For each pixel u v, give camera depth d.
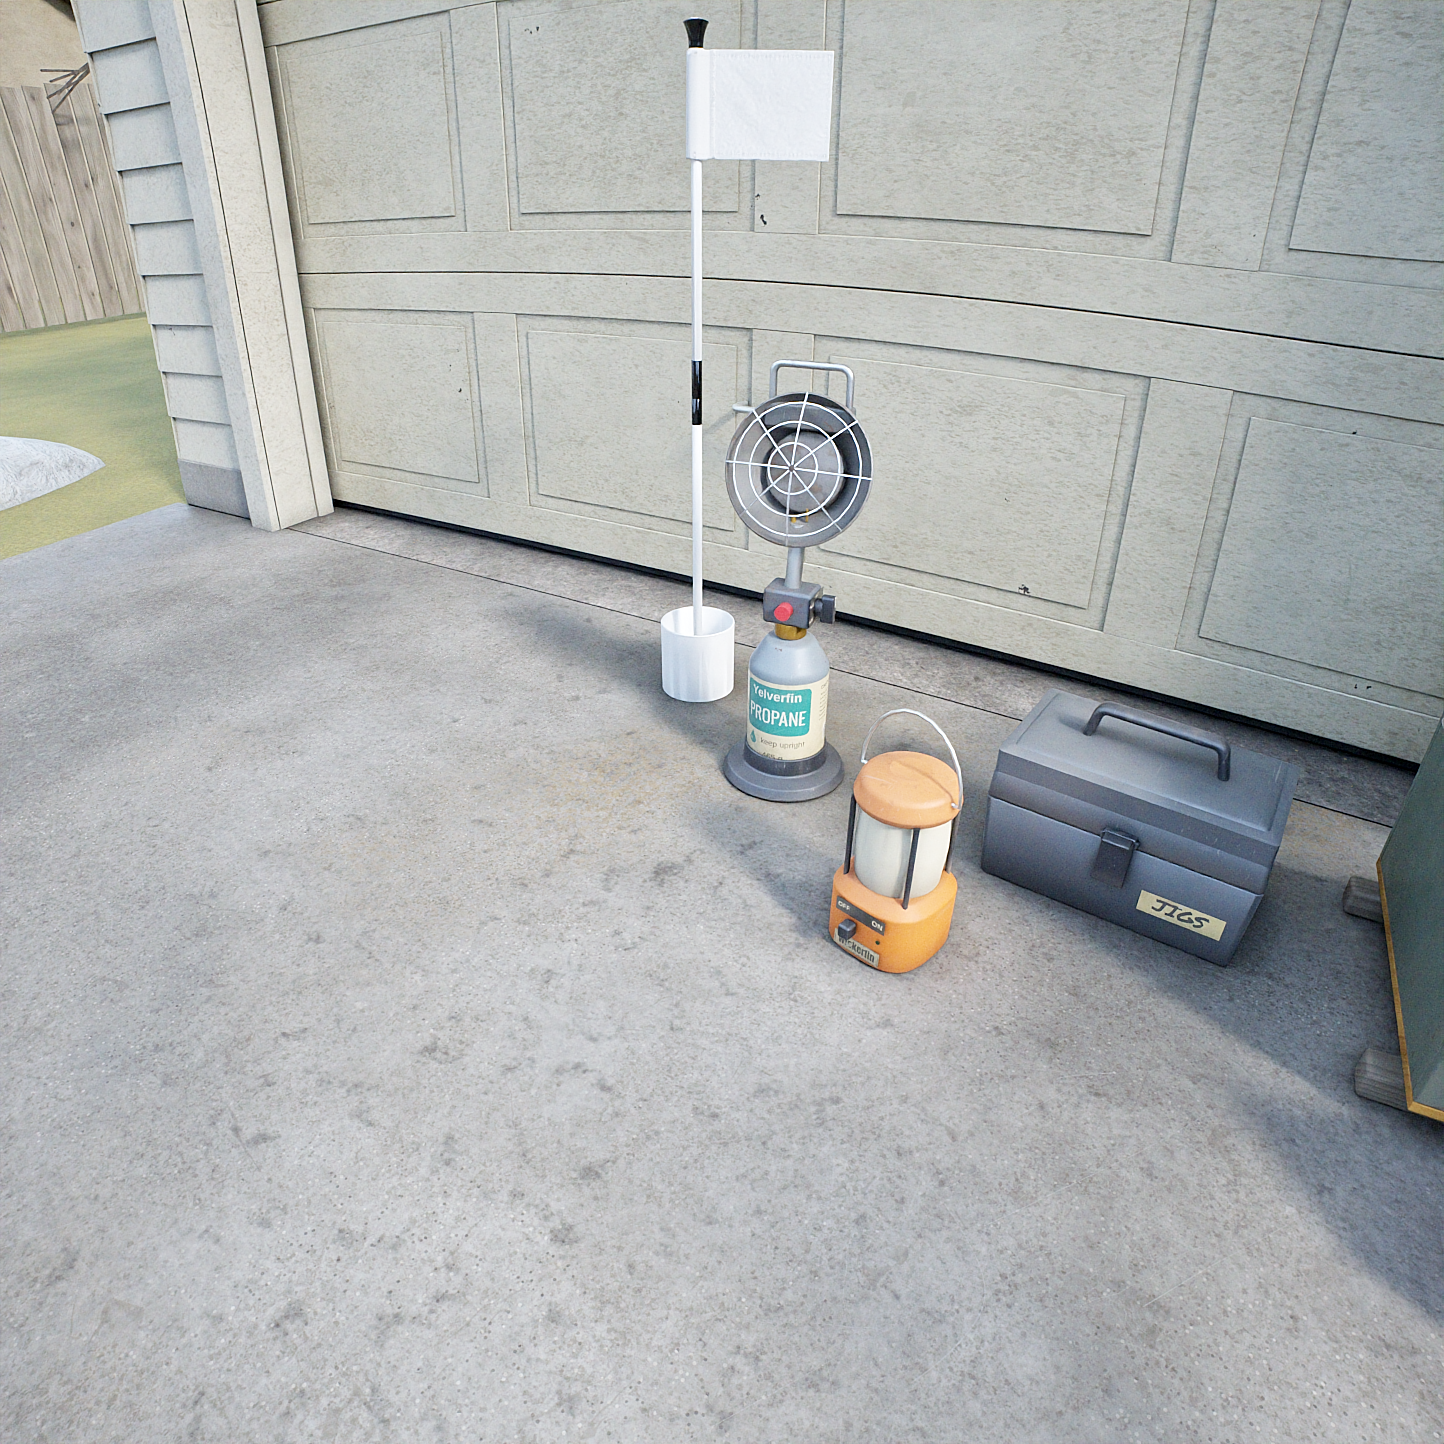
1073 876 0.979
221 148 1.701
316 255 1.893
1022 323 1.244
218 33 1.624
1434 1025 0.709
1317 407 1.093
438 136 1.599
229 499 2.193
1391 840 0.962
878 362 1.382
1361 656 1.189
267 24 1.682
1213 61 0.984
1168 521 1.258
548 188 1.535
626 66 1.361
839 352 1.410
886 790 0.845
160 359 2.116
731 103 1.023
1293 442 1.125
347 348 1.968
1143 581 1.314
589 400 1.694
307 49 1.664
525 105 1.482
